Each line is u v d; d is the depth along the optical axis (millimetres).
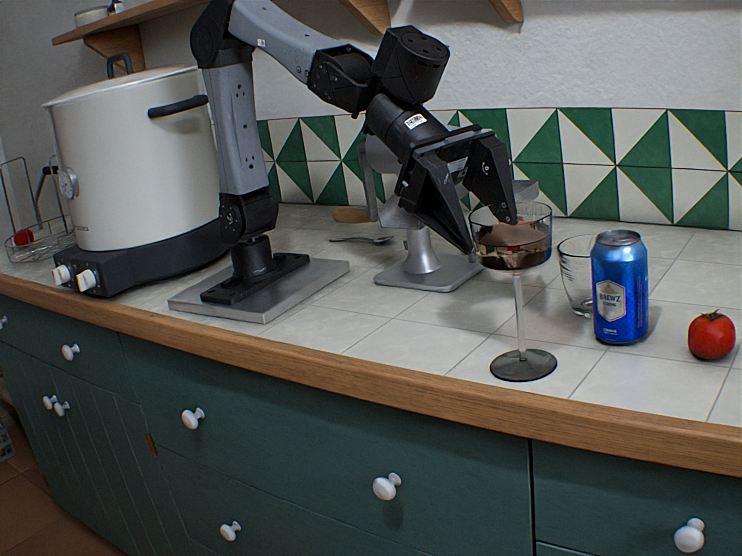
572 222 1244
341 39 1440
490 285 1035
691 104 1063
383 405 894
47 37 2138
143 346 1217
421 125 789
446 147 761
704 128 1057
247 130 1043
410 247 1101
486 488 839
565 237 1176
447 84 1333
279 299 1059
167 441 1297
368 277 1142
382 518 983
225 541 1316
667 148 1110
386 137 813
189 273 1304
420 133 784
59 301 1315
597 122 1171
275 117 1630
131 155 1181
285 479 1094
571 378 754
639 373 735
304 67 869
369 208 1133
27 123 2409
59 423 1660
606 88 1146
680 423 630
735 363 710
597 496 741
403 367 843
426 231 1091
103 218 1214
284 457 1071
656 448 641
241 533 1260
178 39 1740
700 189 1098
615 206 1207
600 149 1186
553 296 963
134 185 1197
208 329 1034
